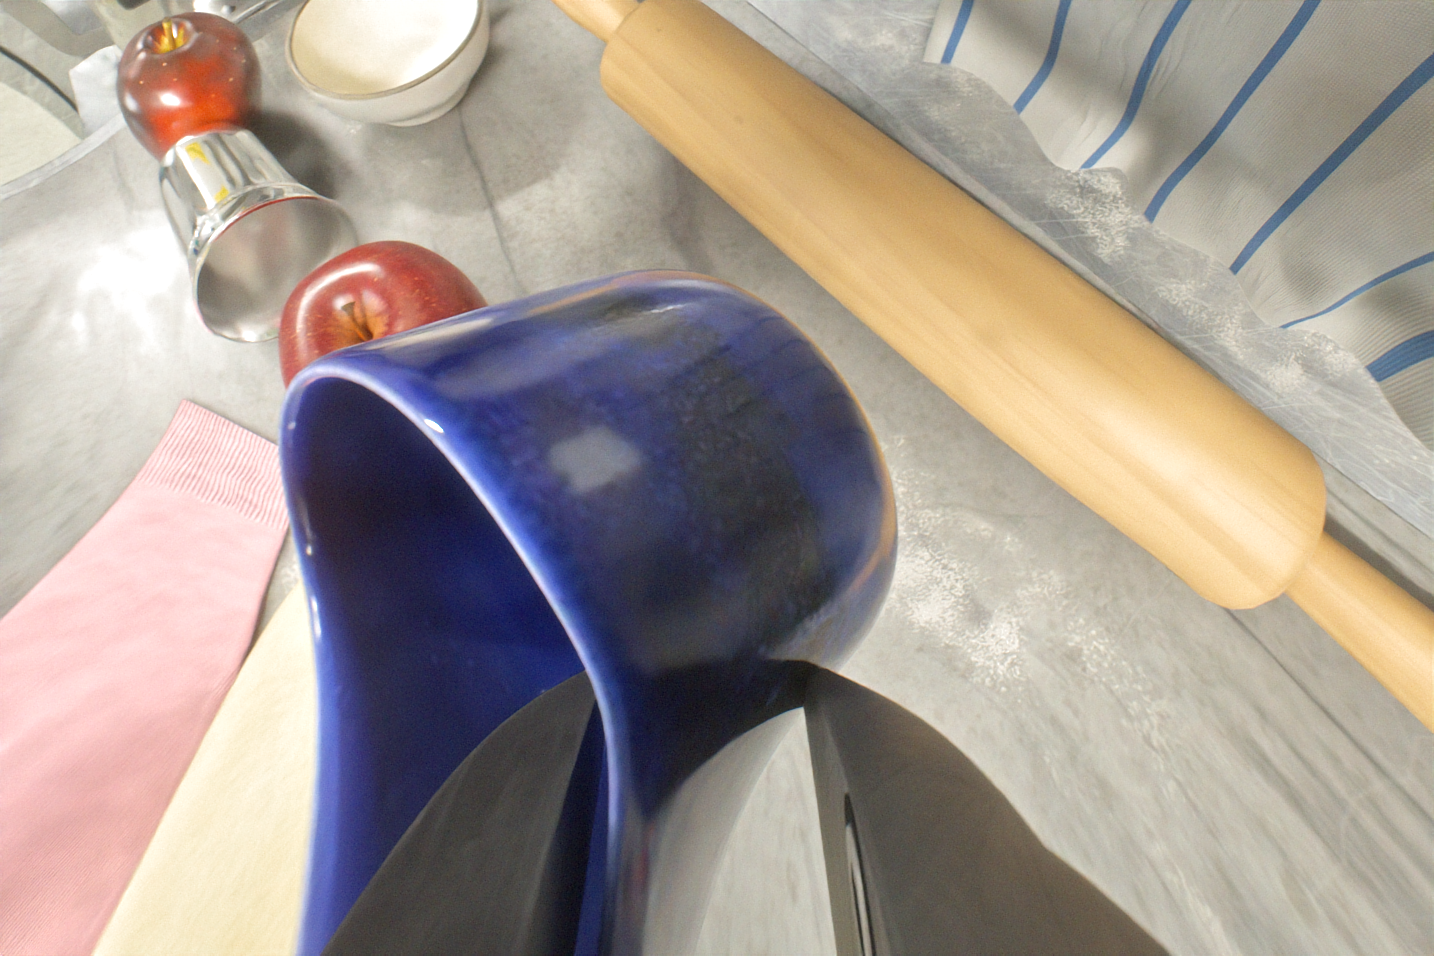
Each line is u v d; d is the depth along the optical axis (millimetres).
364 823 110
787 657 92
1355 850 223
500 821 68
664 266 336
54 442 290
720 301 131
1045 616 243
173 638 246
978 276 255
